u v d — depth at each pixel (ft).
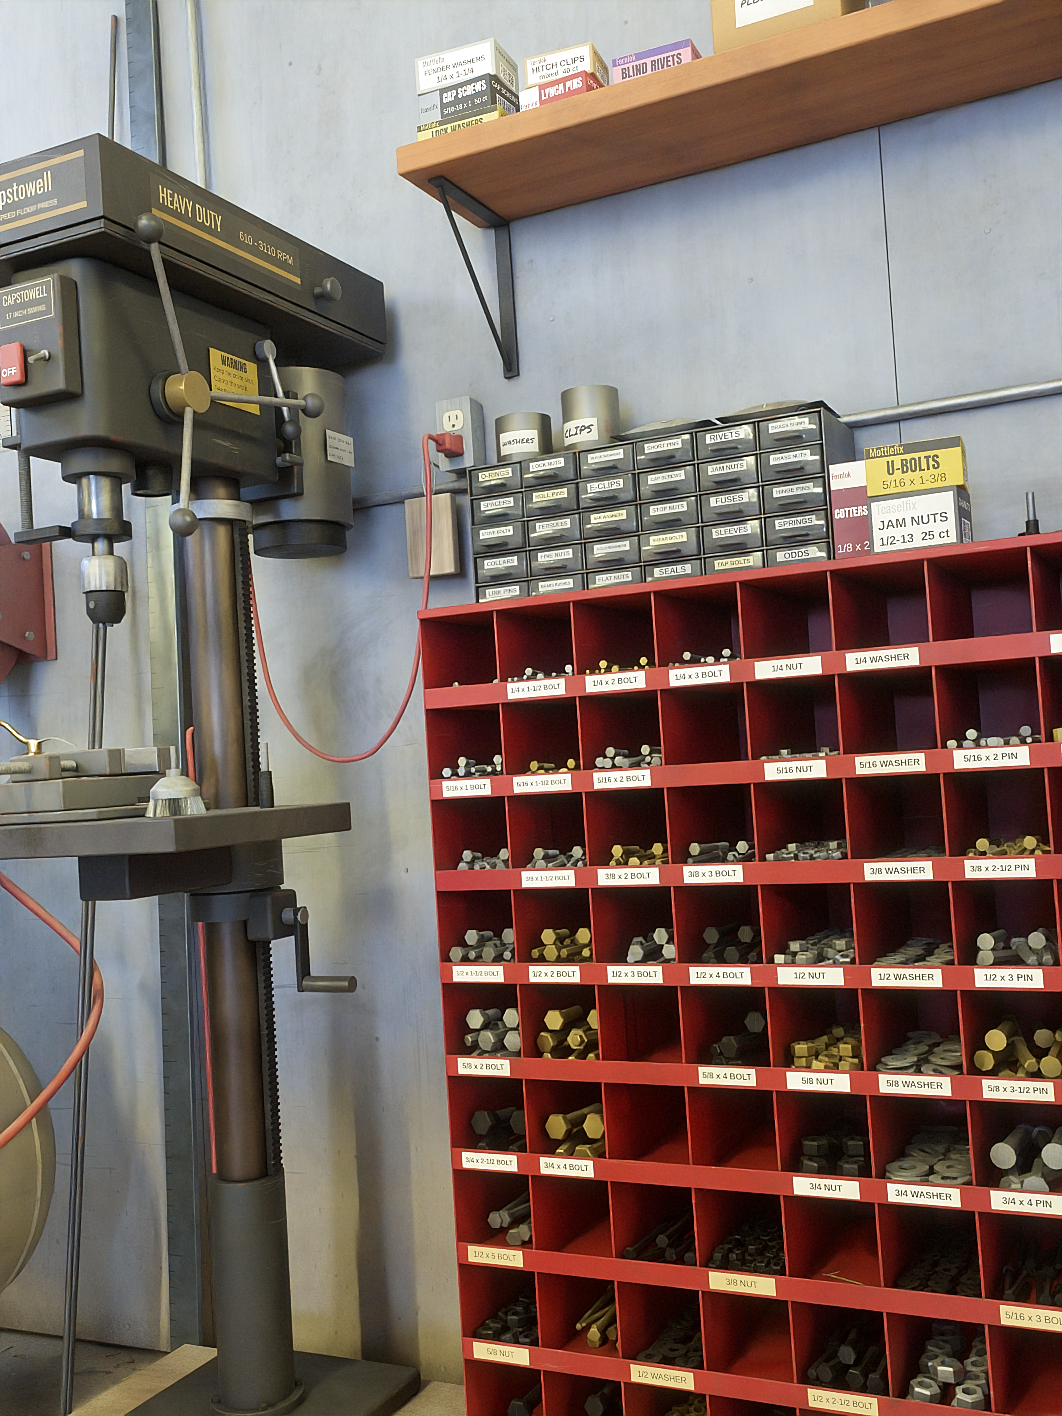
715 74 5.649
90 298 5.517
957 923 5.067
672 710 5.621
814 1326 5.505
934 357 6.030
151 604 7.705
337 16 7.383
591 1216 6.222
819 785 6.205
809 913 5.903
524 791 5.749
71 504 8.163
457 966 5.878
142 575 7.929
